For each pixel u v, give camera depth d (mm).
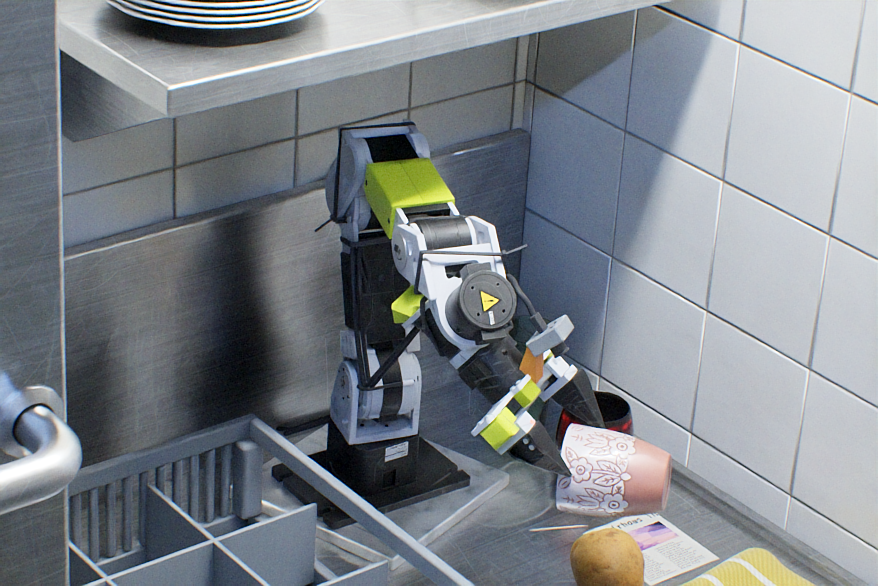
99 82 2150
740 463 2486
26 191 1336
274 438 2297
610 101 2507
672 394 2545
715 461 2515
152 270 2346
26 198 1338
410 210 2212
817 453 2383
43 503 1439
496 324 2093
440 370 2682
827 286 2312
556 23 2177
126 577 2136
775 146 2322
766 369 2414
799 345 2365
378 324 2368
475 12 2121
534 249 2678
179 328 2400
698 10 2362
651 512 2161
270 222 2422
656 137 2461
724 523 2467
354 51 2029
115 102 2135
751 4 2300
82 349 2329
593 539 2301
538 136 2621
